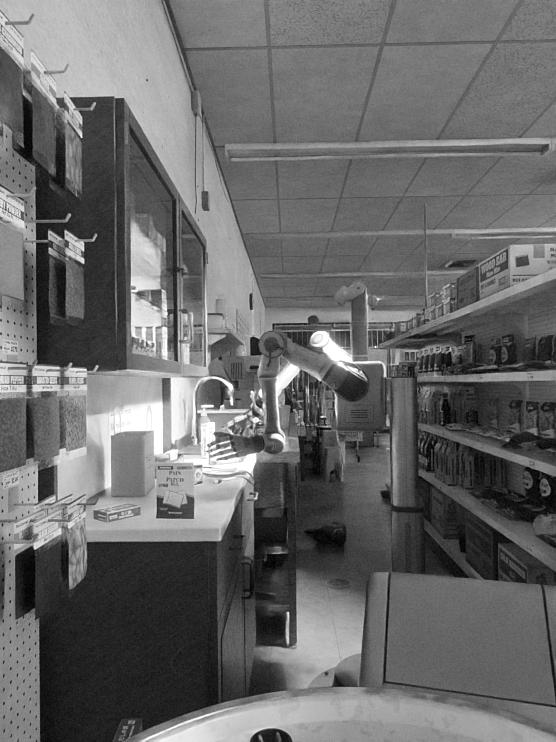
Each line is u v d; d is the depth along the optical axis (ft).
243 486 5.755
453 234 21.439
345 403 6.291
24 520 2.986
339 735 1.879
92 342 3.936
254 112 12.033
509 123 12.697
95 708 3.913
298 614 9.411
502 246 24.314
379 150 13.690
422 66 10.362
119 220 3.946
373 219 20.045
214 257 13.888
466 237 21.664
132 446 4.994
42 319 3.944
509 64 10.331
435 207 18.753
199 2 8.550
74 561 3.347
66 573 3.468
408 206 18.614
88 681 3.916
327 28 9.217
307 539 13.923
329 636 8.580
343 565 11.907
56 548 3.110
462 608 3.143
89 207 3.944
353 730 1.905
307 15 8.881
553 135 13.353
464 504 10.227
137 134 4.296
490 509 9.438
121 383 5.935
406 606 3.220
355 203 18.234
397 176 15.884
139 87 6.985
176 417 9.004
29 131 3.050
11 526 3.451
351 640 8.437
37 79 2.973
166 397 7.815
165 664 3.906
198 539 3.876
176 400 9.021
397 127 12.830
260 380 6.120
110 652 3.915
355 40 9.552
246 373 15.264
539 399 10.003
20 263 2.712
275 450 6.237
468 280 9.659
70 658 3.920
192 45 9.638
